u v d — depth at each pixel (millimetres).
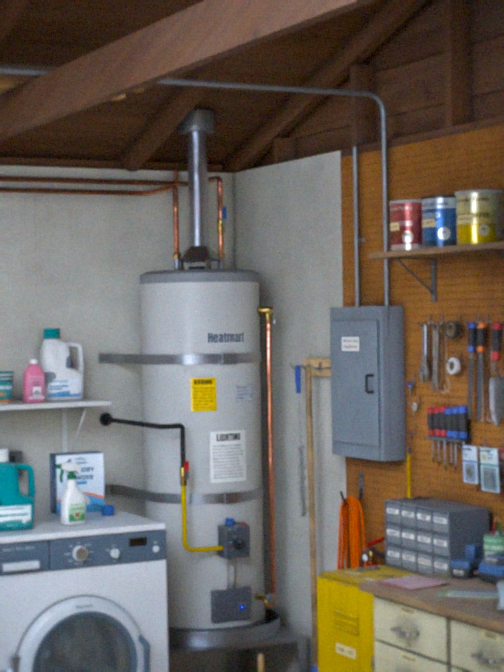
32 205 5991
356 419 5354
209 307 5740
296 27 3234
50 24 5072
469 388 4841
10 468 5284
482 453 4748
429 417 5050
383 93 5511
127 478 6187
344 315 5430
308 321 5858
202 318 5737
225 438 5761
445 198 4747
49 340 5863
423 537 4847
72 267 6071
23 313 5974
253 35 3366
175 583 5775
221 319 5754
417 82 5311
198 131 5928
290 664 6051
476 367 4875
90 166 6186
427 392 5131
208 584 5749
